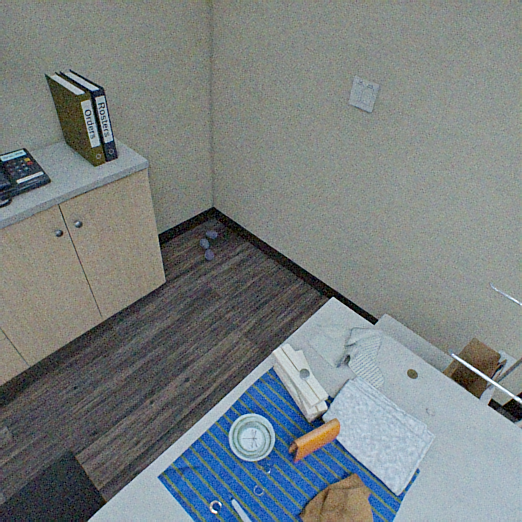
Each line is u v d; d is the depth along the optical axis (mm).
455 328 1726
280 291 2276
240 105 1975
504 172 1249
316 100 1636
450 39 1165
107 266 1719
